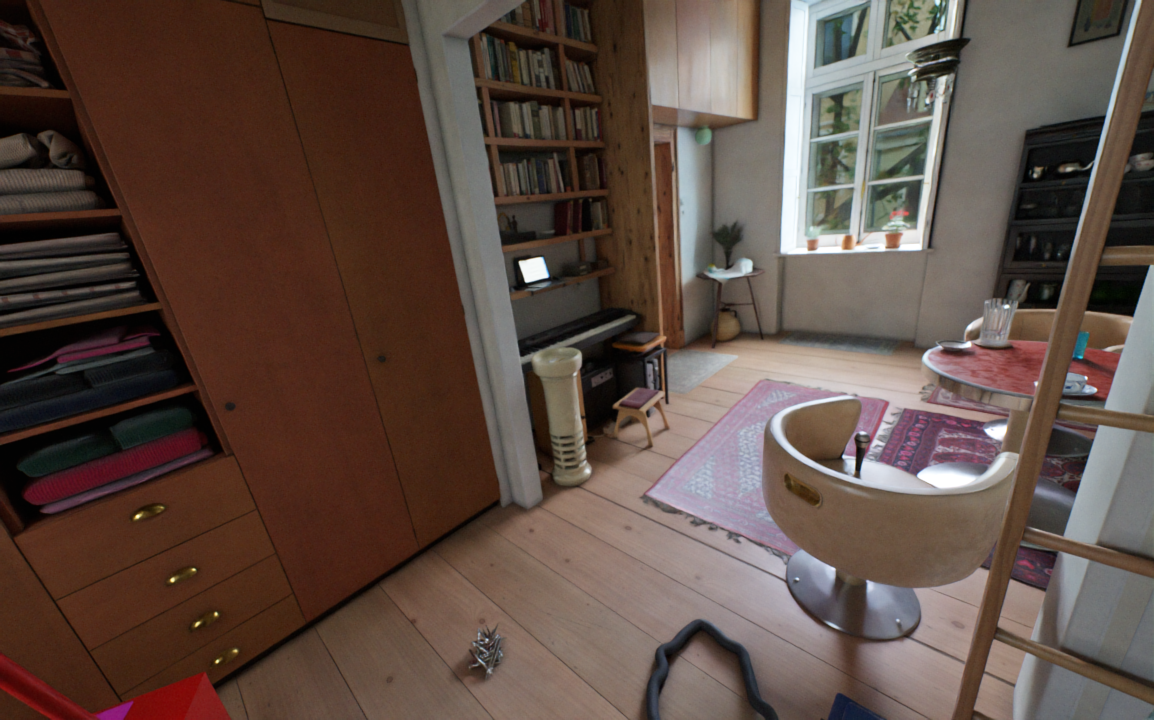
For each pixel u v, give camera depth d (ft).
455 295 6.641
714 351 14.821
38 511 4.232
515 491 7.981
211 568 4.930
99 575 4.280
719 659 4.918
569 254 10.988
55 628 4.117
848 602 5.207
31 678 2.047
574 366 7.661
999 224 10.995
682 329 15.428
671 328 15.360
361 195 5.476
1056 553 5.678
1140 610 2.761
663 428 10.149
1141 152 9.187
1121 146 2.108
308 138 4.982
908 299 13.234
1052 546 2.816
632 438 9.879
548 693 4.789
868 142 13.042
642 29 8.950
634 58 9.258
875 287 13.715
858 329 14.409
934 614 5.116
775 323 15.665
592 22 9.653
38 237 4.908
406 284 6.065
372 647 5.592
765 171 14.289
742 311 16.337
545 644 5.345
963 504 3.829
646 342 10.543
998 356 6.358
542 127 9.047
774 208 14.456
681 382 12.565
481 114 8.004
